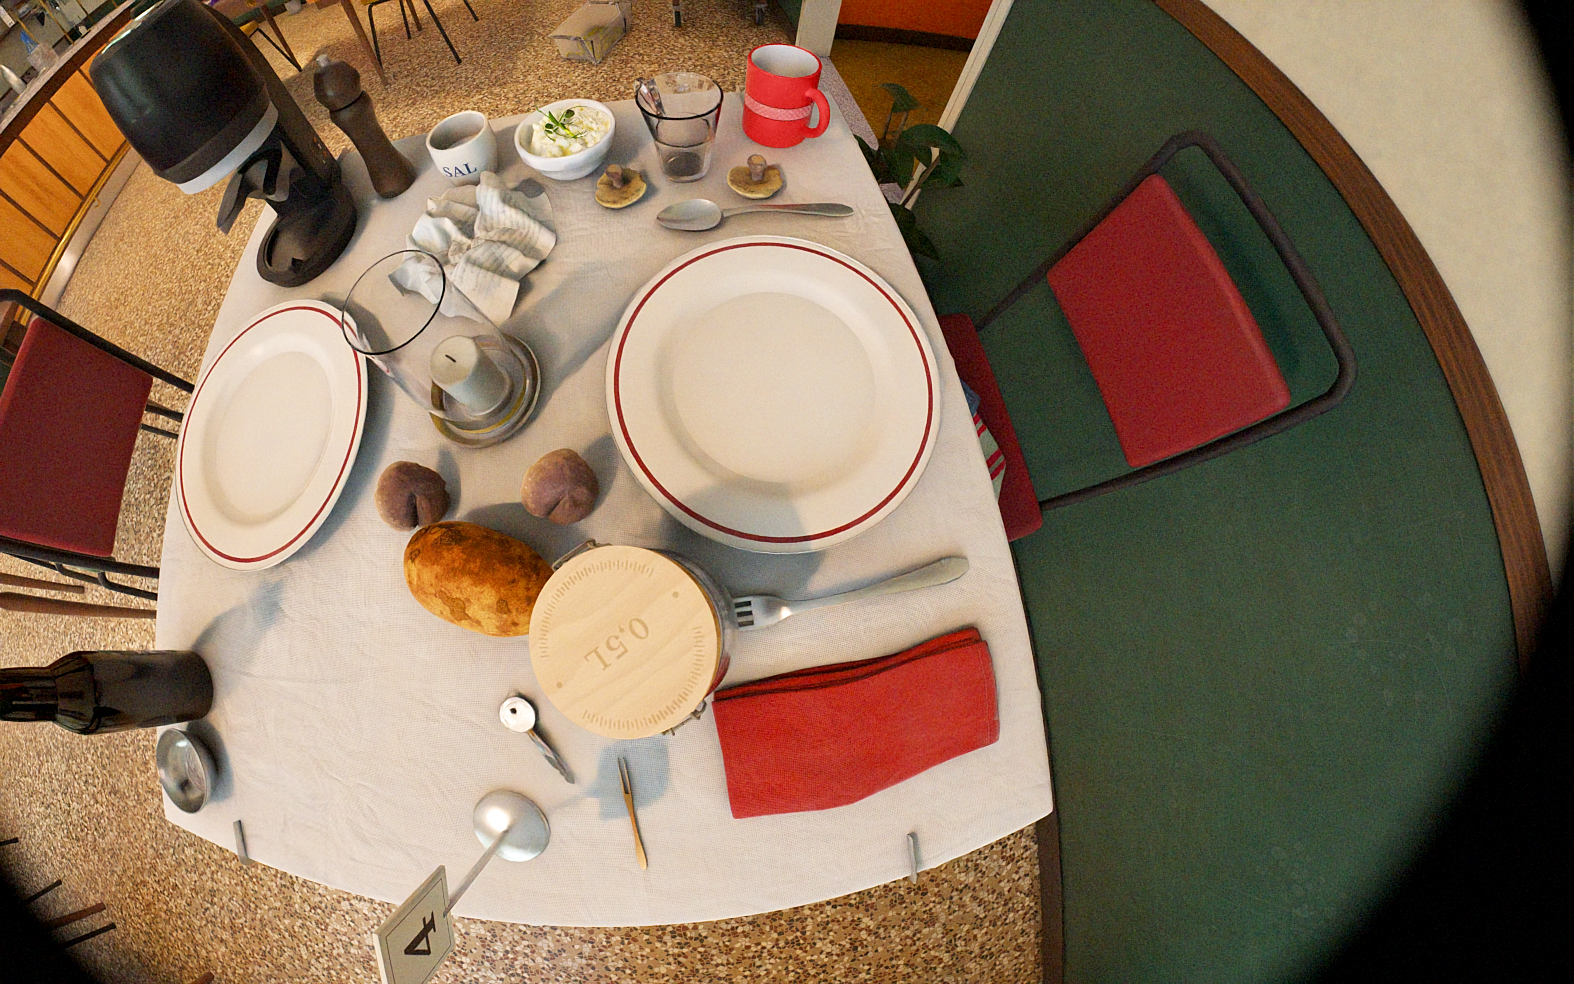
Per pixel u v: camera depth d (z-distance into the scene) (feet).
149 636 2.308
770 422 1.137
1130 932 0.919
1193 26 1.141
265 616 0.840
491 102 5.705
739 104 1.771
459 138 1.522
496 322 1.277
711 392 1.170
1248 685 0.994
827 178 1.577
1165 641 1.531
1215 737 1.063
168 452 3.225
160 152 0.701
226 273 4.348
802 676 0.871
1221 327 1.047
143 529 2.794
